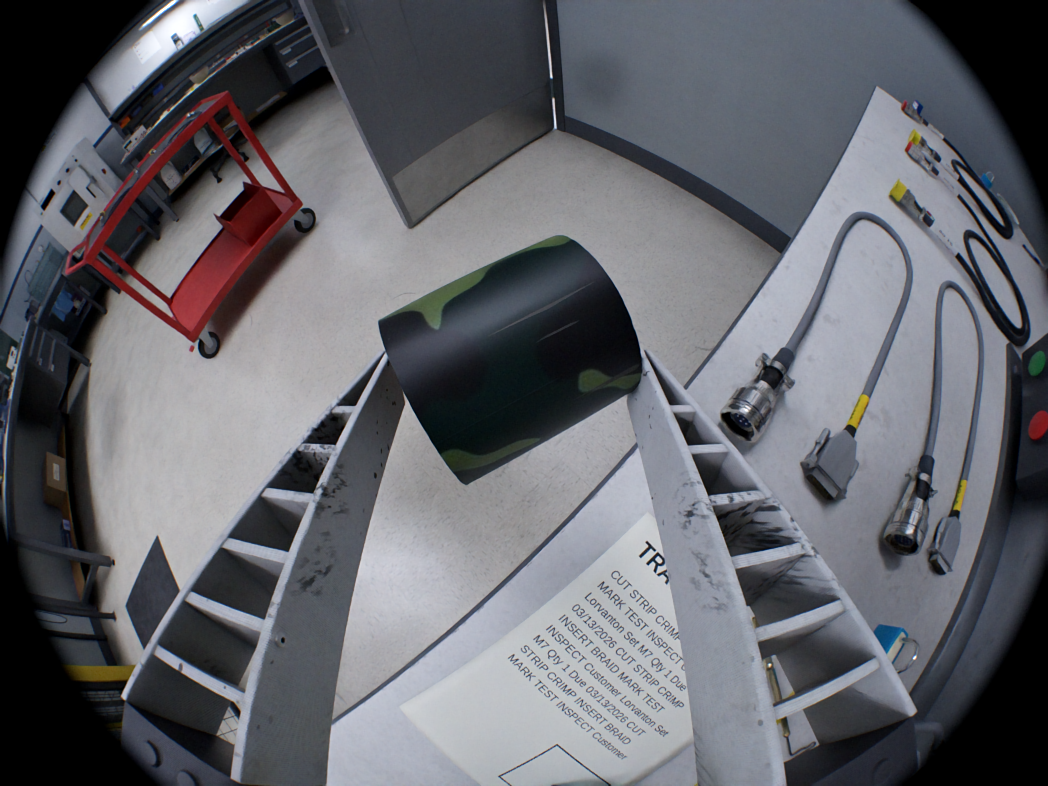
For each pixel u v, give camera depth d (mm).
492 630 190
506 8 928
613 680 172
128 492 1185
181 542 1075
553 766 152
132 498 1171
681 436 71
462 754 158
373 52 782
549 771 150
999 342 200
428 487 1087
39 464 958
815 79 622
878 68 419
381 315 1324
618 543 202
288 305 1412
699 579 55
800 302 243
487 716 168
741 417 204
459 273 1352
